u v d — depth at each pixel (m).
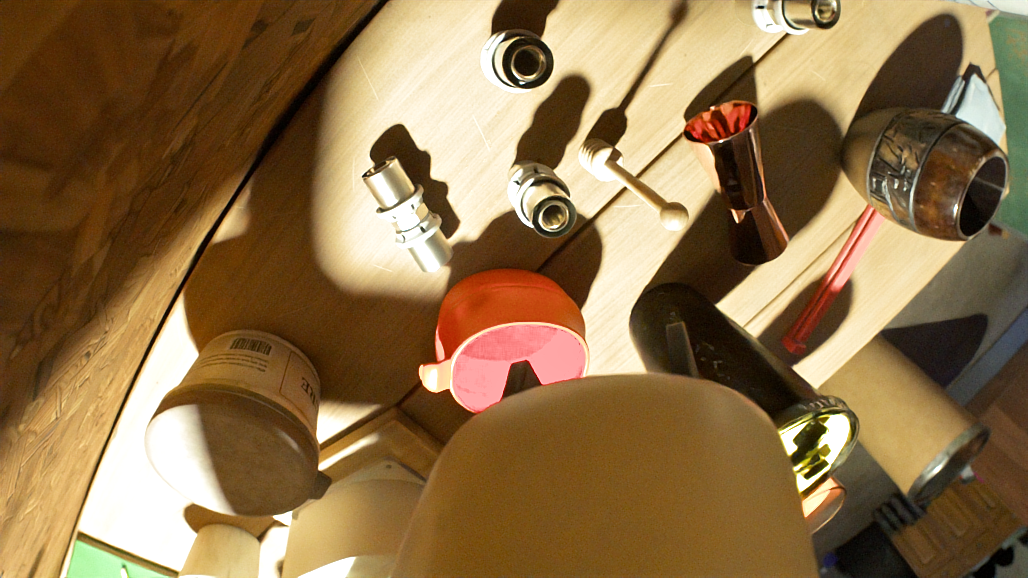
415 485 0.362
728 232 0.300
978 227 0.226
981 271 1.720
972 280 1.736
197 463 0.234
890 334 1.769
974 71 0.279
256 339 0.276
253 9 0.080
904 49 0.261
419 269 0.290
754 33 0.244
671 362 0.092
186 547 0.409
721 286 0.345
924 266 0.392
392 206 0.239
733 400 0.071
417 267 0.289
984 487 2.637
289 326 0.293
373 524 0.318
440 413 0.359
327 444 0.356
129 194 0.086
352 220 0.264
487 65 0.192
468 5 0.214
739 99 0.266
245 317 0.283
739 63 0.253
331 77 0.220
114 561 0.391
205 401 0.212
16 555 0.135
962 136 0.204
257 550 0.403
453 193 0.268
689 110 0.265
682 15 0.233
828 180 0.312
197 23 0.062
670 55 0.245
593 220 0.298
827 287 0.363
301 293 0.282
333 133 0.236
